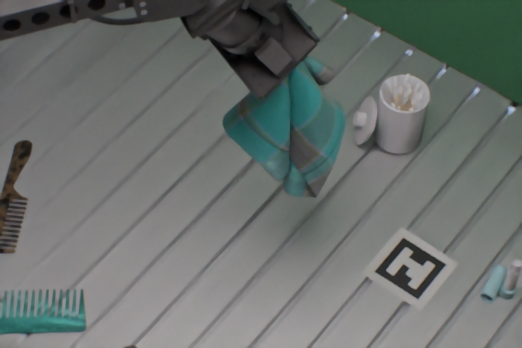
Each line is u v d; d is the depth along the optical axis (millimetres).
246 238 1707
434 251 1701
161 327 1623
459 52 1865
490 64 1839
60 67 1879
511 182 1773
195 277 1671
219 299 1650
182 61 1892
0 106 1833
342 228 1720
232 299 1652
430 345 1630
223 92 1858
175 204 1737
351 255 1695
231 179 1765
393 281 1672
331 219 1729
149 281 1664
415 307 1649
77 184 1754
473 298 1659
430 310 1647
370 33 1934
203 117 1829
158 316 1634
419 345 1616
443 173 1779
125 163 1777
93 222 1717
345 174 1776
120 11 1949
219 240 1704
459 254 1700
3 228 1703
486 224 1729
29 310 1634
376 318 1638
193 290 1657
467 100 1875
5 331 1609
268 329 1639
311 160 1506
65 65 1882
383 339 1620
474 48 1838
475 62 1857
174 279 1666
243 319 1633
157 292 1654
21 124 1815
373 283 1670
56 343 1606
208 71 1881
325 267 1697
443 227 1725
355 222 1726
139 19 1340
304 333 1623
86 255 1685
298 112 1463
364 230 1719
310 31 1313
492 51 1819
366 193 1756
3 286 1654
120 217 1723
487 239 1715
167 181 1760
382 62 1899
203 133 1812
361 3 1931
